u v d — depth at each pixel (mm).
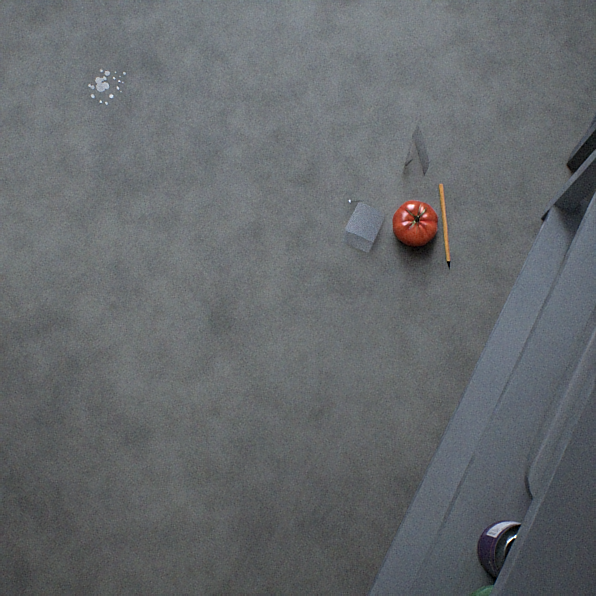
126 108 1852
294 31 1883
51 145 1837
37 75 1867
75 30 1887
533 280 1672
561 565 764
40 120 1848
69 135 1841
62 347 1754
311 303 1768
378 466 1705
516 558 766
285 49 1875
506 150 1828
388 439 1715
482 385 1634
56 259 1789
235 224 1801
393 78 1861
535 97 1850
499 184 1814
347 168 1823
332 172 1821
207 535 1682
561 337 1227
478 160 1824
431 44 1875
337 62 1869
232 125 1843
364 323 1759
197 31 1885
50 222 1804
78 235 1799
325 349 1750
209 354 1749
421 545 1579
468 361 1743
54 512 1692
